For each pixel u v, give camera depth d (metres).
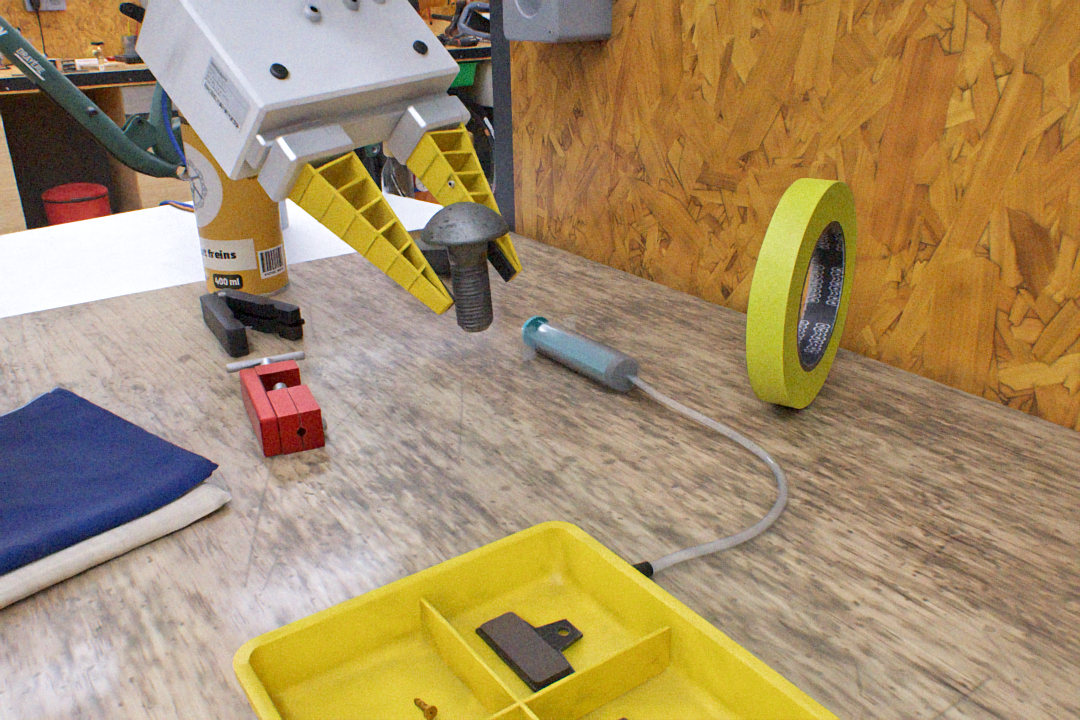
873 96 0.539
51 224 3.794
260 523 0.416
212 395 0.549
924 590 0.360
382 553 0.391
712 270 0.683
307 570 0.381
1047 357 0.489
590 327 0.642
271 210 0.708
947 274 0.526
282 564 0.386
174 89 0.324
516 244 0.851
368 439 0.490
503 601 0.354
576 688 0.293
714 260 0.679
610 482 0.442
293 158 0.303
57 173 4.234
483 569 0.347
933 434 0.481
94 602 0.365
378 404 0.531
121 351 0.620
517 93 0.840
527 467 0.458
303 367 0.586
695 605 0.354
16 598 0.363
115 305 0.712
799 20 0.569
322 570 0.381
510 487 0.440
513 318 0.663
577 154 0.786
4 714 0.310
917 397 0.523
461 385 0.554
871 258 0.565
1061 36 0.447
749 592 0.361
